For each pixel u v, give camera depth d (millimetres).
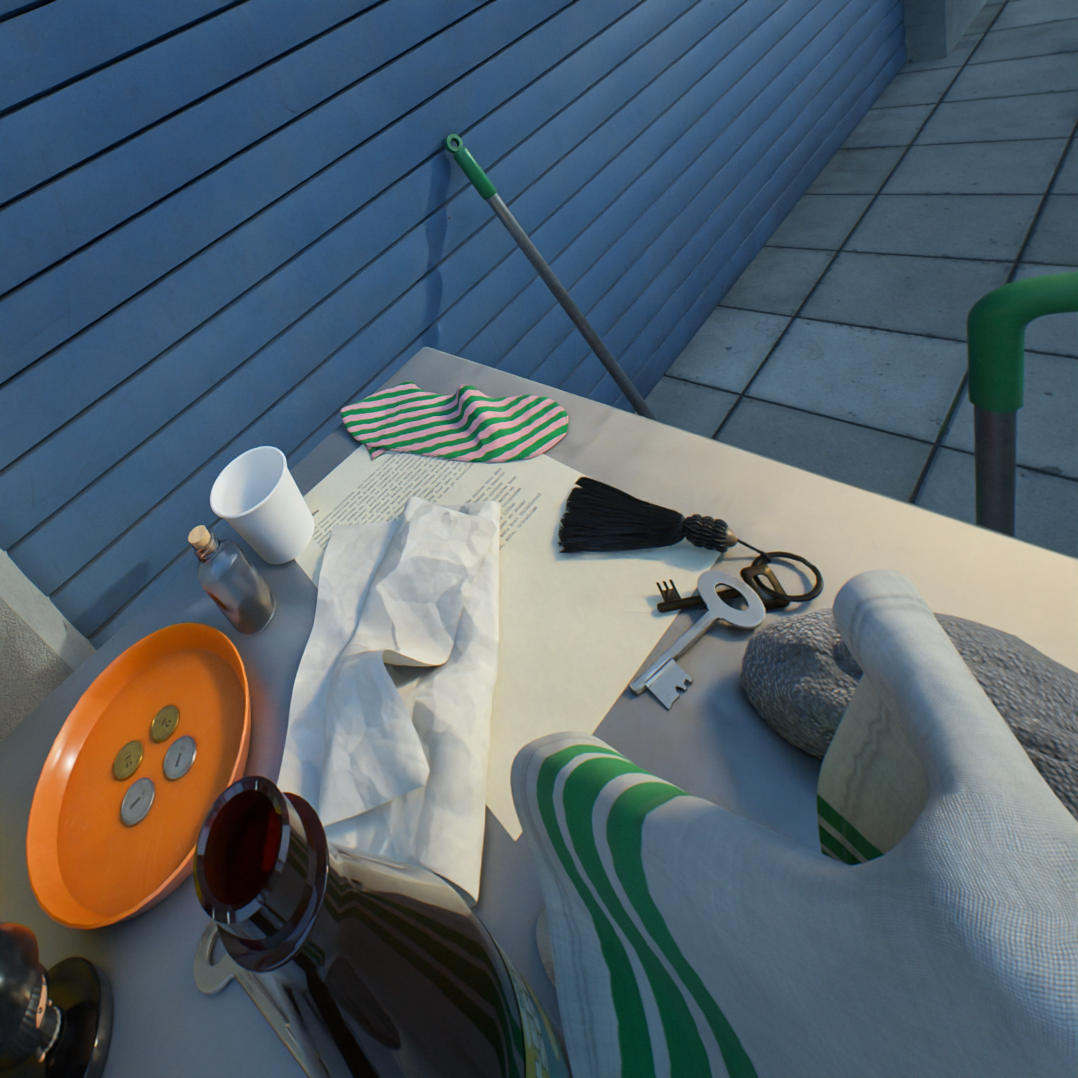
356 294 891
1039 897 88
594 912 213
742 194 1549
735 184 1529
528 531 429
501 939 265
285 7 782
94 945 330
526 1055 174
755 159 1576
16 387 650
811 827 253
